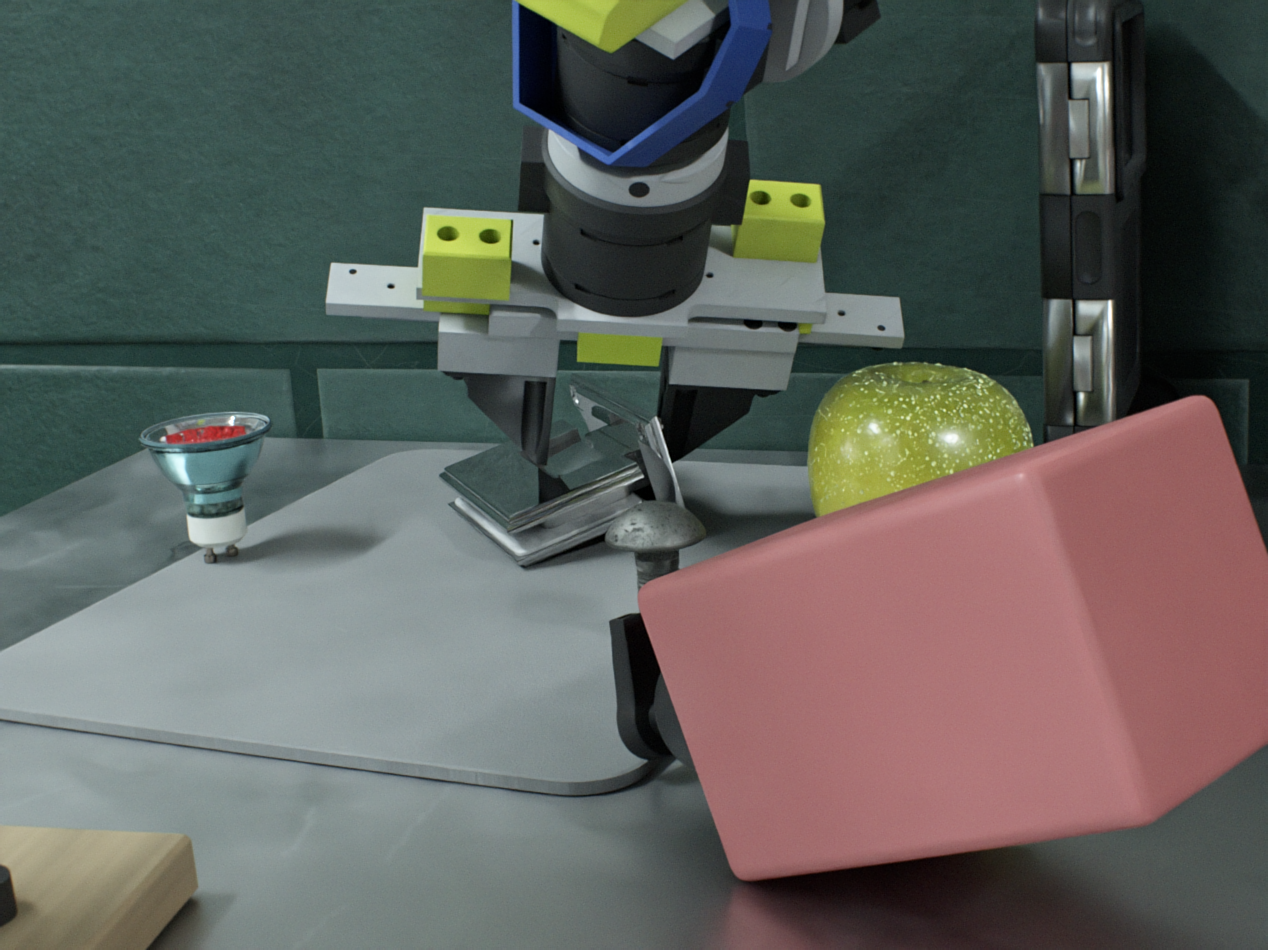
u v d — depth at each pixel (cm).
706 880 48.7
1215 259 80.3
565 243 66.0
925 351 85.7
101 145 96.6
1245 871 46.9
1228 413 81.9
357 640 66.2
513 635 65.7
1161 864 47.7
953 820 42.7
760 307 68.2
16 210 99.4
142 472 92.1
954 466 66.2
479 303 69.2
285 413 97.3
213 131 94.3
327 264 94.1
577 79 60.8
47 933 44.1
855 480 66.9
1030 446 68.3
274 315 95.9
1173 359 82.1
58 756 58.9
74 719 60.7
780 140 85.1
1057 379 72.0
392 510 81.3
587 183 63.3
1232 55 77.8
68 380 101.2
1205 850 48.2
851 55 83.1
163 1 93.3
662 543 61.4
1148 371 82.6
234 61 92.9
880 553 42.4
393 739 57.6
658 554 62.4
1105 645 39.5
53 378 101.5
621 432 76.1
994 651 40.8
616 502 74.4
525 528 72.2
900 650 42.6
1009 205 82.6
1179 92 78.9
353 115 91.5
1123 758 39.2
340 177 92.6
